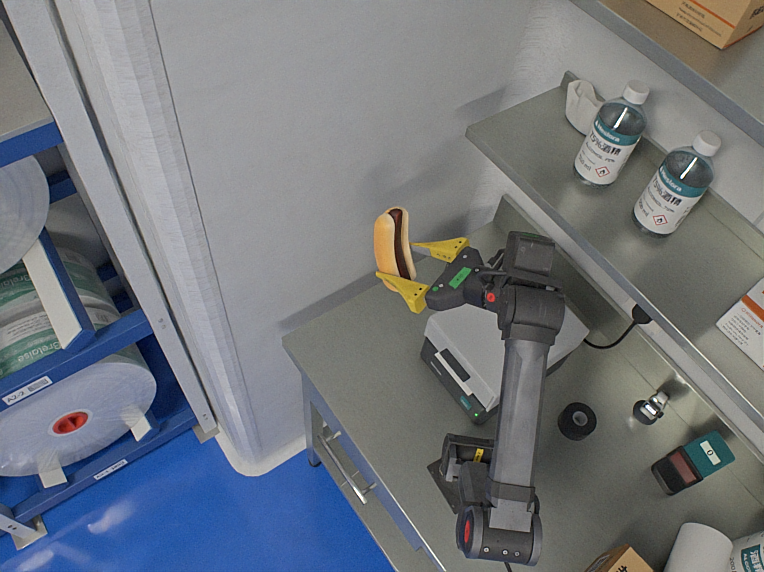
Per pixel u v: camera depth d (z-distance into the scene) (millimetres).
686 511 1082
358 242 1222
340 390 1161
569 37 1010
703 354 780
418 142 1081
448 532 1033
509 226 1381
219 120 763
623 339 1229
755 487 1091
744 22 615
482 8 905
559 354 1079
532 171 937
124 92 661
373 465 1087
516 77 1109
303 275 1188
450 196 1317
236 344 1231
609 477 1108
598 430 1158
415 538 1113
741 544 997
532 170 939
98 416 1569
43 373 1220
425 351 1171
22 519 1627
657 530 1059
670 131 932
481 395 1053
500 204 1371
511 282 763
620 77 963
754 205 866
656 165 971
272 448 1866
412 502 1056
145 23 600
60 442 1548
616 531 1054
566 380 1212
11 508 1613
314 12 723
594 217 896
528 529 674
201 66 684
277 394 1562
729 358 780
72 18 641
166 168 770
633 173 956
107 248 1775
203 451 1914
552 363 1109
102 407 1549
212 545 1762
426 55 912
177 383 2032
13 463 1483
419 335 1241
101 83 670
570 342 1078
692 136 903
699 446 984
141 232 1108
